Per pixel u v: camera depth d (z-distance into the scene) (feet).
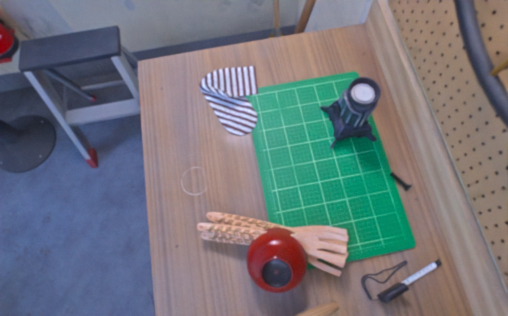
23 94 6.124
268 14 5.621
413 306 2.145
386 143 2.546
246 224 2.239
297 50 2.862
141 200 5.379
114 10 4.937
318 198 2.394
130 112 4.813
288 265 1.941
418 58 2.179
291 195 2.405
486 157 1.725
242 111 2.644
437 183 2.258
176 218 2.377
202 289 2.208
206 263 2.266
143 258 5.062
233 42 6.117
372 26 2.799
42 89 4.233
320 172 2.461
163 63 2.843
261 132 2.583
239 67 2.812
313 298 2.175
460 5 1.421
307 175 2.455
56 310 4.827
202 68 2.817
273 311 2.153
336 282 2.207
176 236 2.333
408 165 2.481
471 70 1.717
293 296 2.182
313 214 2.354
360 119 2.389
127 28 5.312
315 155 2.509
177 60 2.851
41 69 4.033
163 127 2.631
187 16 5.322
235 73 2.777
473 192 1.877
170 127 2.629
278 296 2.184
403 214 2.341
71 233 5.214
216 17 5.461
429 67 2.076
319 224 2.329
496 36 1.520
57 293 4.908
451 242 2.217
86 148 5.474
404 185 2.385
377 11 2.660
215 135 2.597
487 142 1.698
